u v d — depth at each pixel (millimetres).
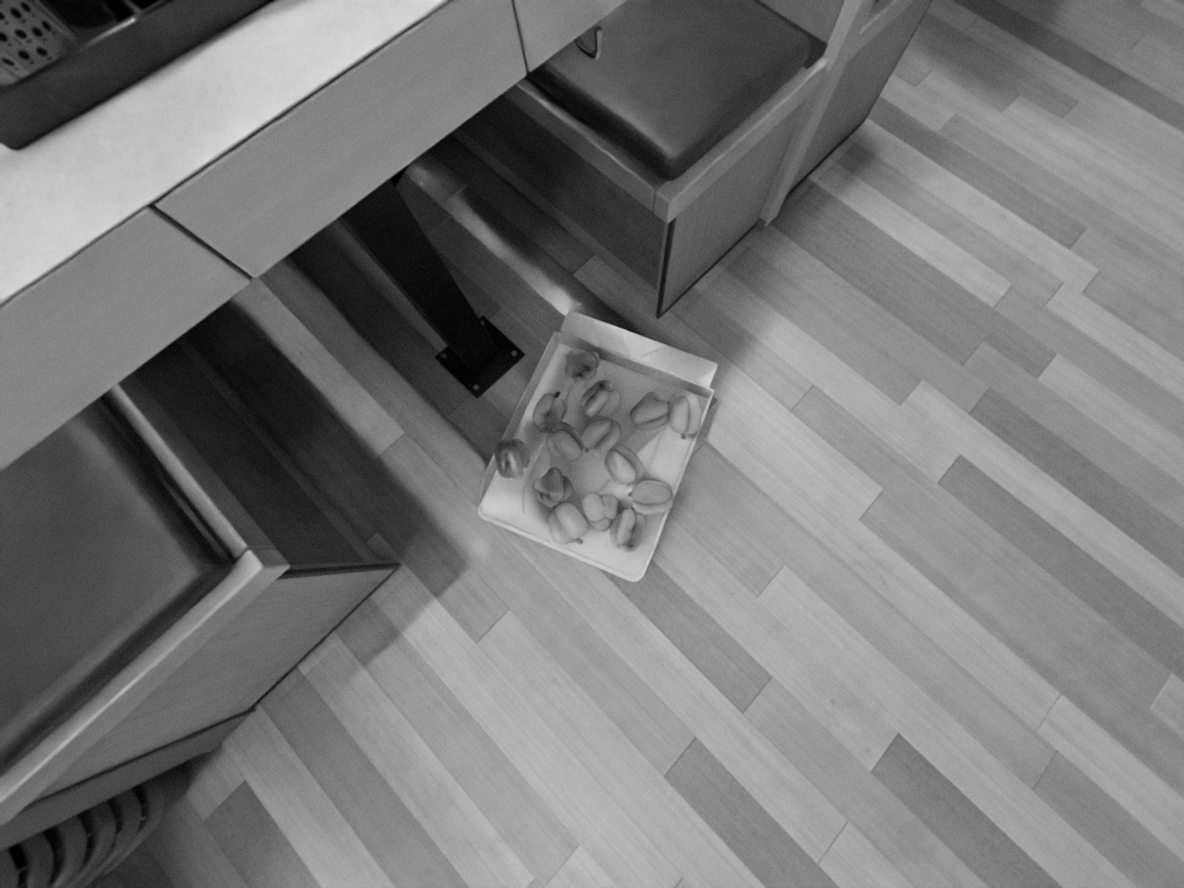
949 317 977
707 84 597
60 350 232
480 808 748
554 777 759
